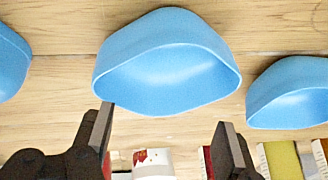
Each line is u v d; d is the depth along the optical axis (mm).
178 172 935
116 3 220
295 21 258
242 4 233
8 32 228
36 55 269
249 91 326
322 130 532
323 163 598
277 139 553
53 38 247
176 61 283
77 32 243
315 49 299
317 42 289
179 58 279
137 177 520
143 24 209
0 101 239
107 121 149
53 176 120
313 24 264
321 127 516
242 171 138
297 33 273
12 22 226
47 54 266
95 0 215
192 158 807
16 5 212
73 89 323
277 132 517
